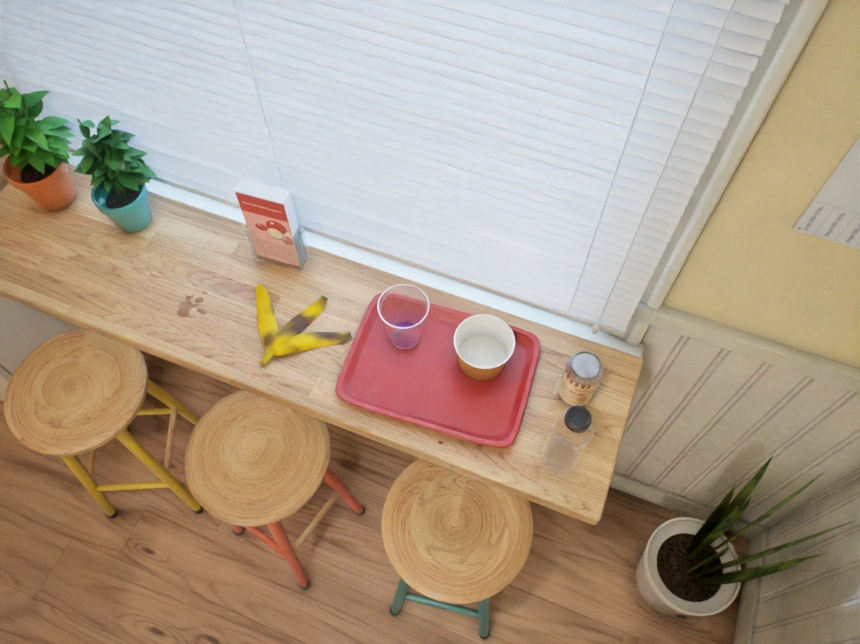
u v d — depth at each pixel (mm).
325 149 1266
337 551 2104
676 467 1932
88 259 1506
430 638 1988
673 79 881
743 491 1640
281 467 1584
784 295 1213
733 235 1143
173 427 2022
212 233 1542
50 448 1601
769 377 1426
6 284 1474
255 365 1385
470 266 1389
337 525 2141
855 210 1010
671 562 1891
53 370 1699
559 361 1393
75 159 1738
